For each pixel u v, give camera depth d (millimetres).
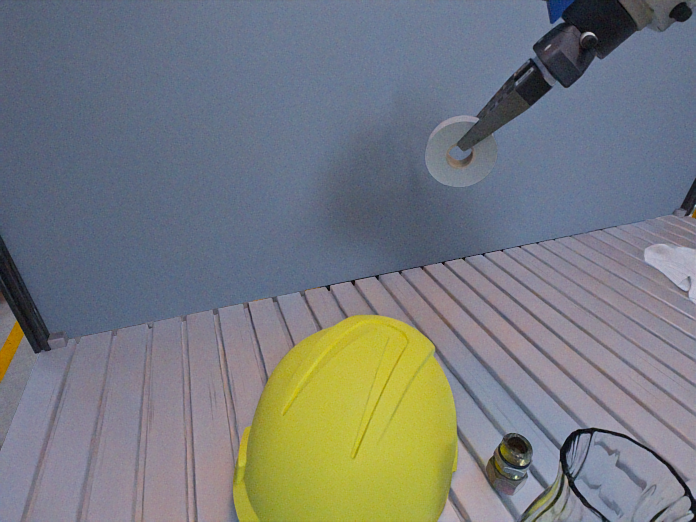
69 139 464
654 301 700
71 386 512
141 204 530
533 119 704
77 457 430
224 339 594
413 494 303
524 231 848
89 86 446
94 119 463
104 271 557
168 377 528
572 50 307
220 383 522
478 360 580
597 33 316
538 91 339
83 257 537
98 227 525
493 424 490
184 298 626
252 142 543
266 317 640
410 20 540
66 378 536
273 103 528
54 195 487
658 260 819
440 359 569
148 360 570
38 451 435
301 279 692
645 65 738
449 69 597
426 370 356
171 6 437
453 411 358
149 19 436
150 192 527
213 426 466
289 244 647
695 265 783
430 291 712
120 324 607
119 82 454
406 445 301
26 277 523
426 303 700
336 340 356
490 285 732
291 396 324
